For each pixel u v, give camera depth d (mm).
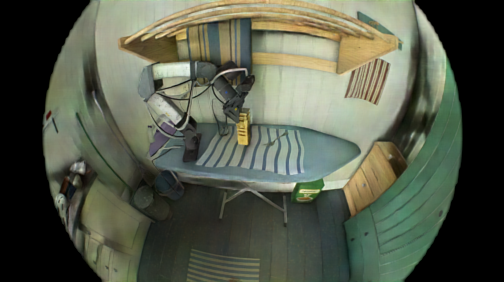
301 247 828
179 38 499
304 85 652
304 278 566
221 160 557
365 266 326
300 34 485
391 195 438
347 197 1109
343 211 1039
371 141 838
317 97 685
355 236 644
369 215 590
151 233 814
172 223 972
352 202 996
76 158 344
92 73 453
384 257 220
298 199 1149
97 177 407
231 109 512
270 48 550
